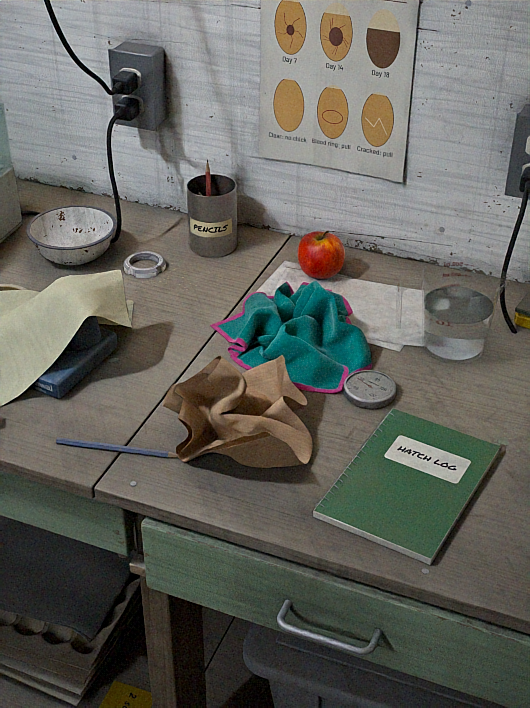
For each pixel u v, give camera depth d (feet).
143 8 4.848
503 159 4.575
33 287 4.837
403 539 3.526
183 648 4.453
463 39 4.352
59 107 5.346
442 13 4.327
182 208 5.398
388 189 4.875
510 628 3.361
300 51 4.658
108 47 5.037
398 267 4.988
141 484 3.781
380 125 4.703
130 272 4.925
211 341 4.496
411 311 4.675
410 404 4.154
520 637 3.333
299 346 4.286
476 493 3.748
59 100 5.321
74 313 4.120
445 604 3.394
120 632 5.561
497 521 3.636
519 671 3.395
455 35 4.356
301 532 3.591
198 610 4.524
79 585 5.554
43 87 5.315
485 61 4.368
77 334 4.243
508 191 4.489
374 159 4.804
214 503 3.703
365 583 3.489
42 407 4.133
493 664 3.424
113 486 3.772
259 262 5.021
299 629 3.544
